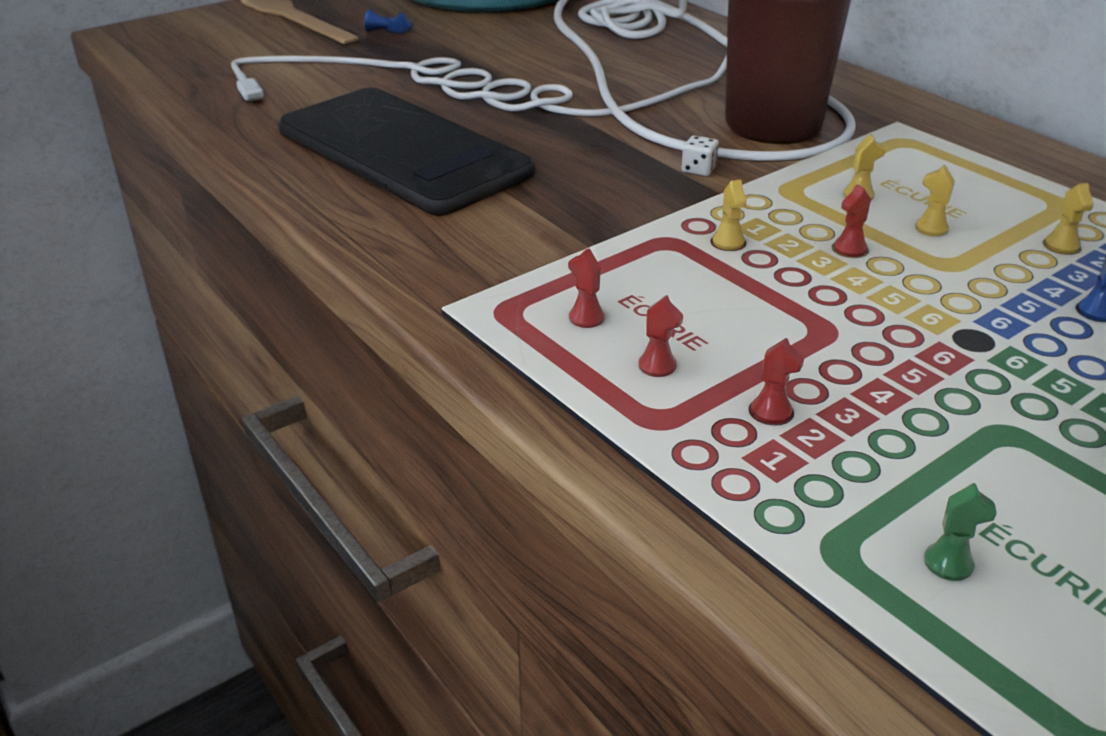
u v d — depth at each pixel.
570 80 0.683
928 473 0.376
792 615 0.329
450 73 0.684
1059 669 0.308
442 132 0.598
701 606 0.334
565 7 0.801
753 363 0.429
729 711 0.352
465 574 0.511
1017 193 0.547
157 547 1.084
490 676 0.533
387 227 0.529
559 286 0.476
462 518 0.488
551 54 0.721
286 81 0.684
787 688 0.310
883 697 0.305
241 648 1.208
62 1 0.789
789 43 0.565
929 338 0.442
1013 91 0.644
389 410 0.516
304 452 0.670
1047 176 0.571
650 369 0.421
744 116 0.602
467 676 0.563
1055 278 0.480
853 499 0.365
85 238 0.886
